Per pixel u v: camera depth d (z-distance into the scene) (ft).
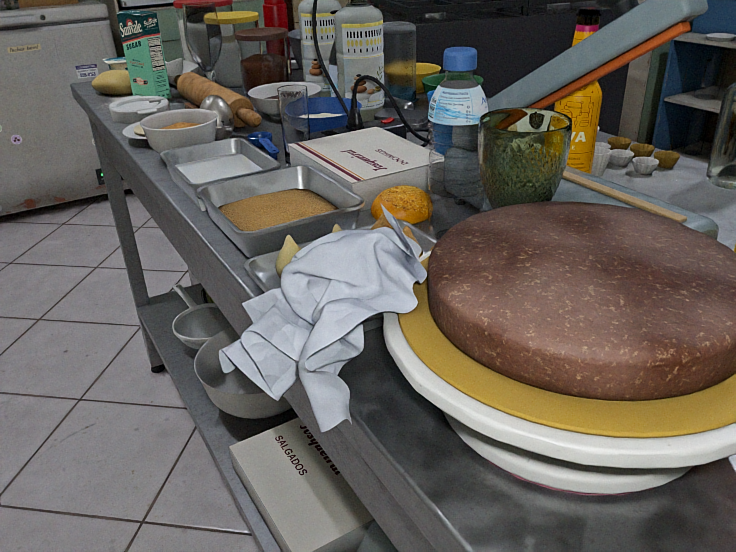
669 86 10.169
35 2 9.156
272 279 2.196
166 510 4.885
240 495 3.980
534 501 1.335
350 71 3.693
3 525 4.814
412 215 2.492
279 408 4.370
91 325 7.201
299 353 1.631
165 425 5.716
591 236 1.494
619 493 1.340
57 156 9.714
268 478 3.847
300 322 1.740
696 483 1.362
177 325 5.401
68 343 6.903
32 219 9.908
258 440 4.132
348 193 2.531
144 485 5.111
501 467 1.394
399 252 1.616
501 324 1.226
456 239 1.535
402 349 1.376
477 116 2.135
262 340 1.657
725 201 2.647
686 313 1.220
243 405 4.278
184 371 5.106
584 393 1.178
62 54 9.203
